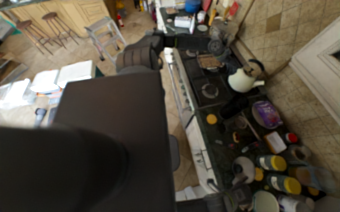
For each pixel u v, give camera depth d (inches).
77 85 6.12
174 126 63.92
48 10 80.25
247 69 27.77
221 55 19.65
